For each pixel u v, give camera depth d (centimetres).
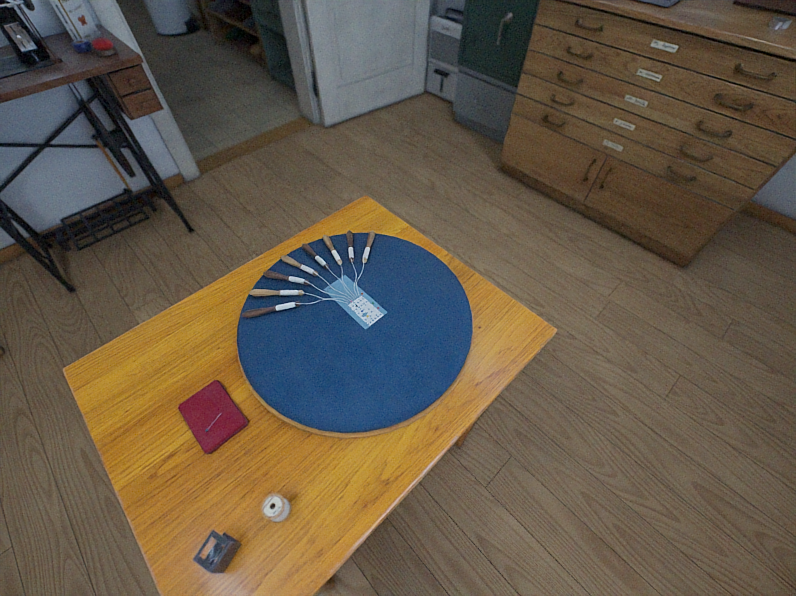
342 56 219.6
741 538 107.1
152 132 184.3
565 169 180.5
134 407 59.4
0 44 134.5
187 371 63.1
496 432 125.3
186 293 161.3
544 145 181.6
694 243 156.4
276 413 57.9
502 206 196.1
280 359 60.0
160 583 45.9
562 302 158.1
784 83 112.9
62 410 130.1
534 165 191.8
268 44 269.5
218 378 62.3
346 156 224.4
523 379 136.9
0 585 100.8
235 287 74.2
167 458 54.7
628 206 168.1
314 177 211.7
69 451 121.8
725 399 132.1
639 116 145.6
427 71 264.6
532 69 165.6
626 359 141.8
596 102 154.0
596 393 133.6
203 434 55.6
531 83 169.4
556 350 144.2
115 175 184.2
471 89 221.5
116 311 155.6
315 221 189.2
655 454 121.0
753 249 176.9
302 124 246.4
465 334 64.1
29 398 132.7
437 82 263.1
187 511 50.6
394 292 65.9
